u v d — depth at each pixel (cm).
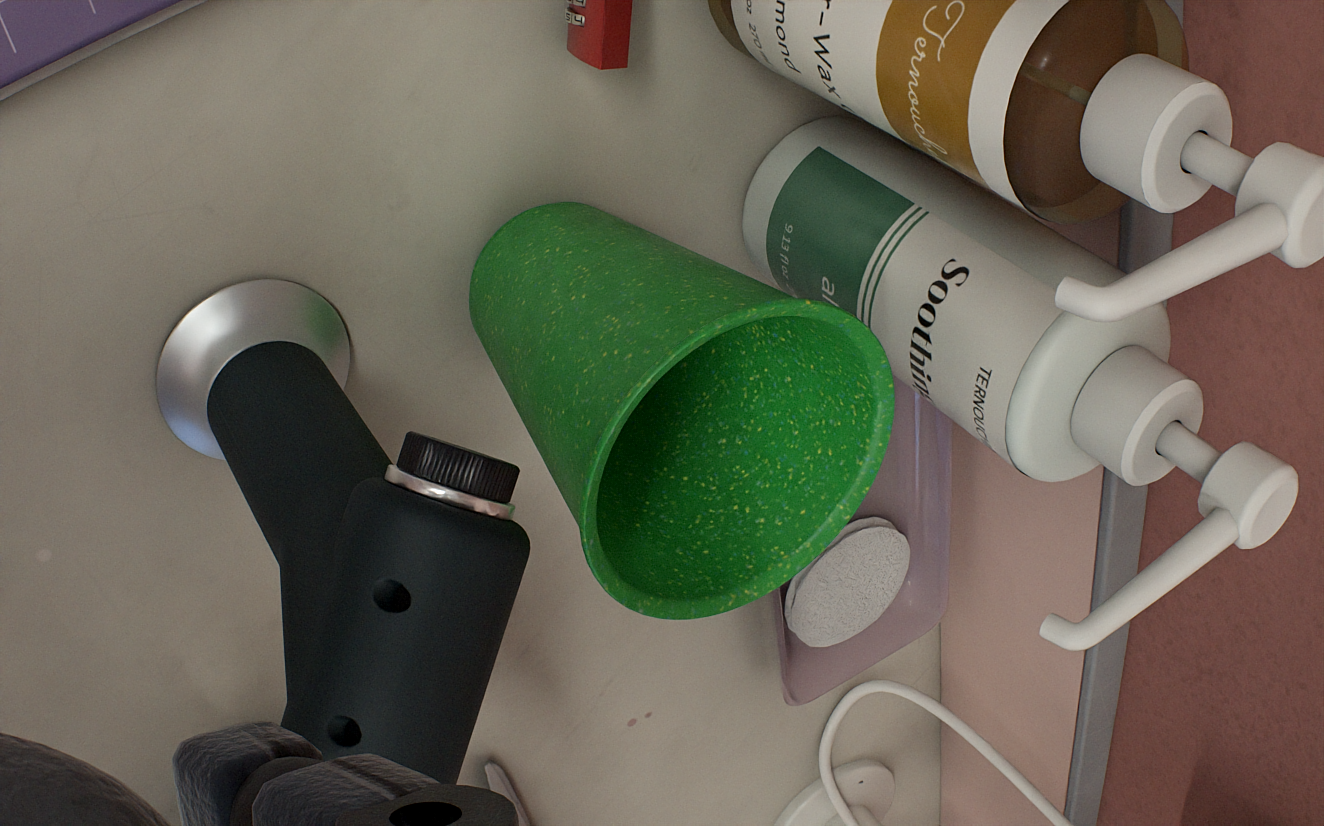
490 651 26.0
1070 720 51.2
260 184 32.0
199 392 32.7
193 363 32.6
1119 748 52.2
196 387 32.7
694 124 38.0
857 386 32.3
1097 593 45.2
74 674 36.1
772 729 55.7
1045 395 31.6
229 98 30.4
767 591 33.3
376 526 25.0
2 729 35.6
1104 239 36.9
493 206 36.0
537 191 36.4
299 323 33.6
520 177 35.9
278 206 32.6
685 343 27.7
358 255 34.5
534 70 34.4
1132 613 28.0
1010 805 59.8
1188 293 37.3
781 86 38.9
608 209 38.0
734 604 32.9
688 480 35.4
